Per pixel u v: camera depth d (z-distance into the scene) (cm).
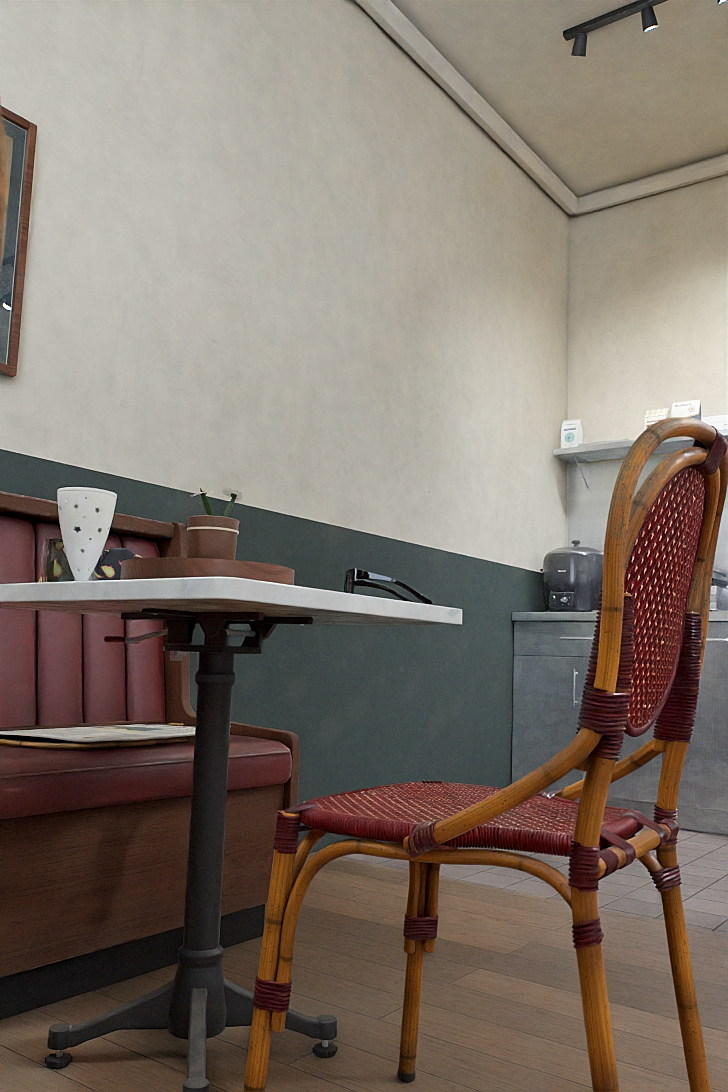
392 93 365.2
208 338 276.8
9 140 223.3
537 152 455.0
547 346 474.2
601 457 468.4
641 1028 165.1
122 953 179.7
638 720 108.9
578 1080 143.3
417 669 362.1
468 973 191.3
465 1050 152.9
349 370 334.0
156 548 245.7
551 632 417.4
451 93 396.1
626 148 448.8
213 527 129.3
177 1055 147.1
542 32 369.1
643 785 384.5
